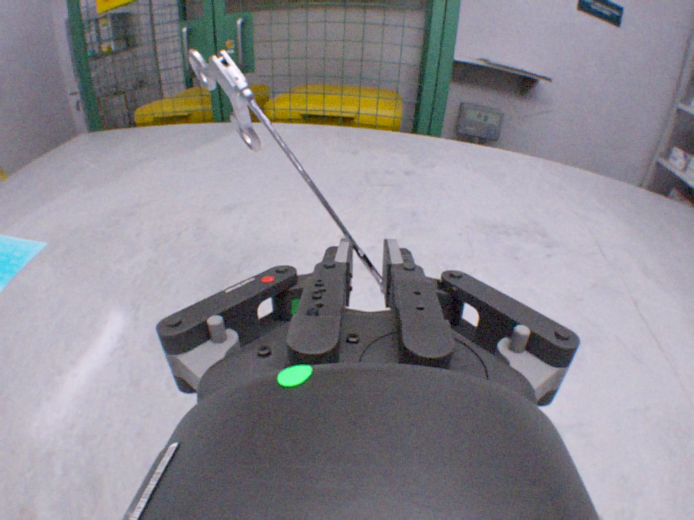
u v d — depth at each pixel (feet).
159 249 0.876
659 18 2.490
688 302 0.747
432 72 2.252
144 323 0.655
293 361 0.216
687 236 1.175
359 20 3.960
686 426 0.409
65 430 0.416
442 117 2.491
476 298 0.325
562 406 0.518
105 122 5.576
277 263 0.848
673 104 3.134
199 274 0.799
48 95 4.688
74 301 0.681
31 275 0.741
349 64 4.453
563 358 0.235
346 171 1.347
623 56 3.186
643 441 0.416
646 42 2.860
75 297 0.693
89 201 1.128
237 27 2.104
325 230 0.980
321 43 4.285
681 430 0.406
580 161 4.584
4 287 0.683
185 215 1.031
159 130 1.967
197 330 0.278
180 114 3.197
